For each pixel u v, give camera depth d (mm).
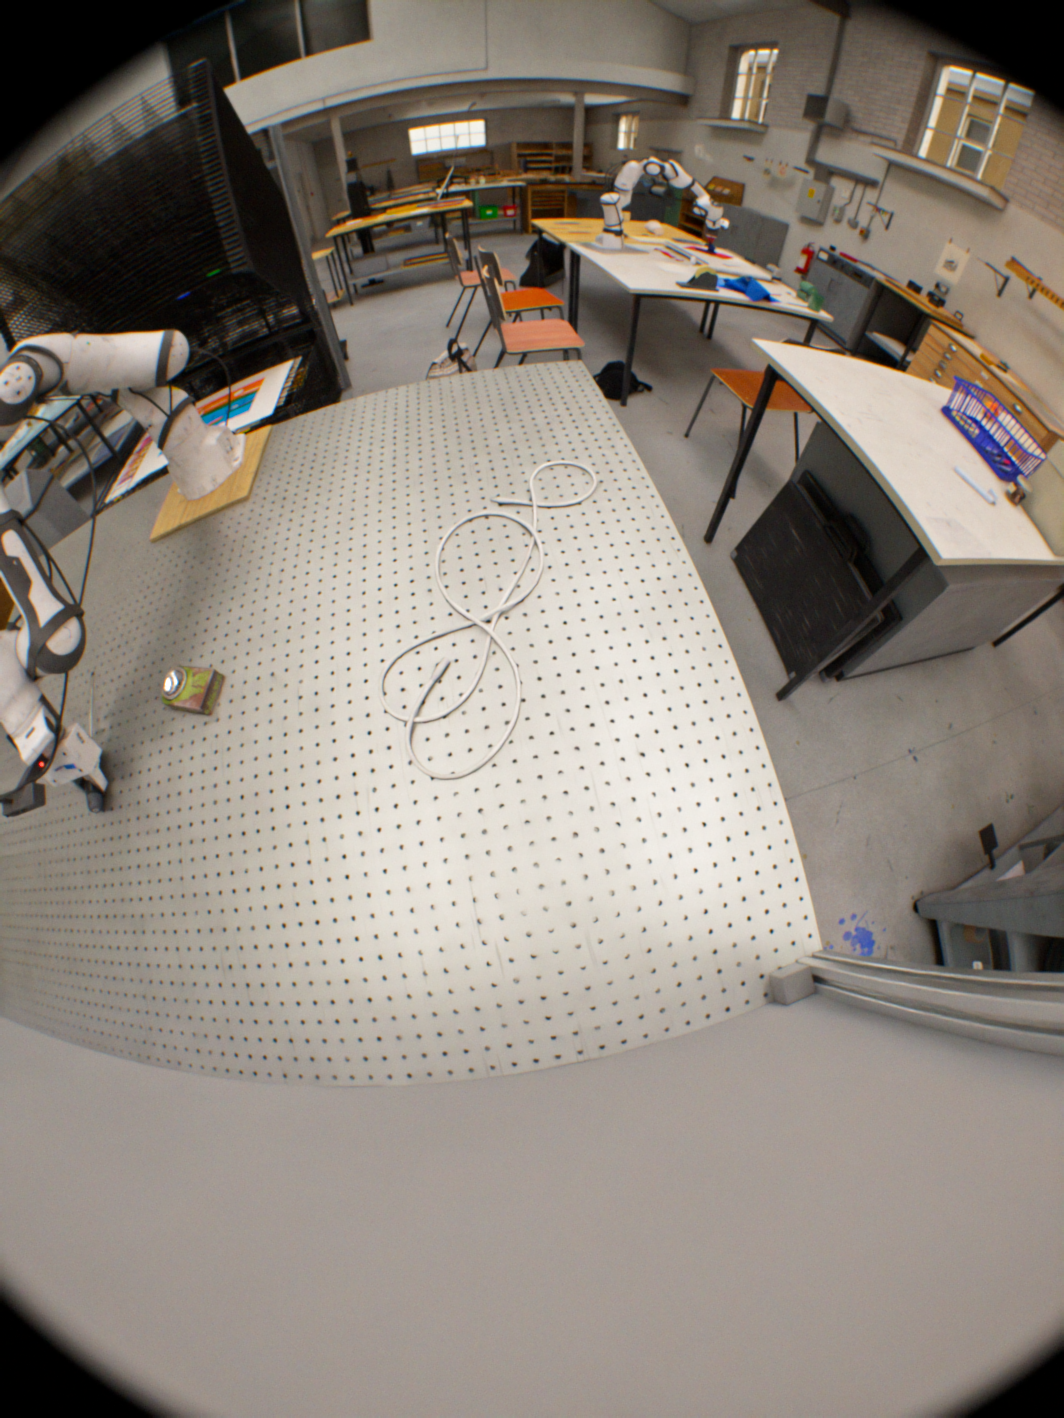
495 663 585
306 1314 64
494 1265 125
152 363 389
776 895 491
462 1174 224
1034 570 990
